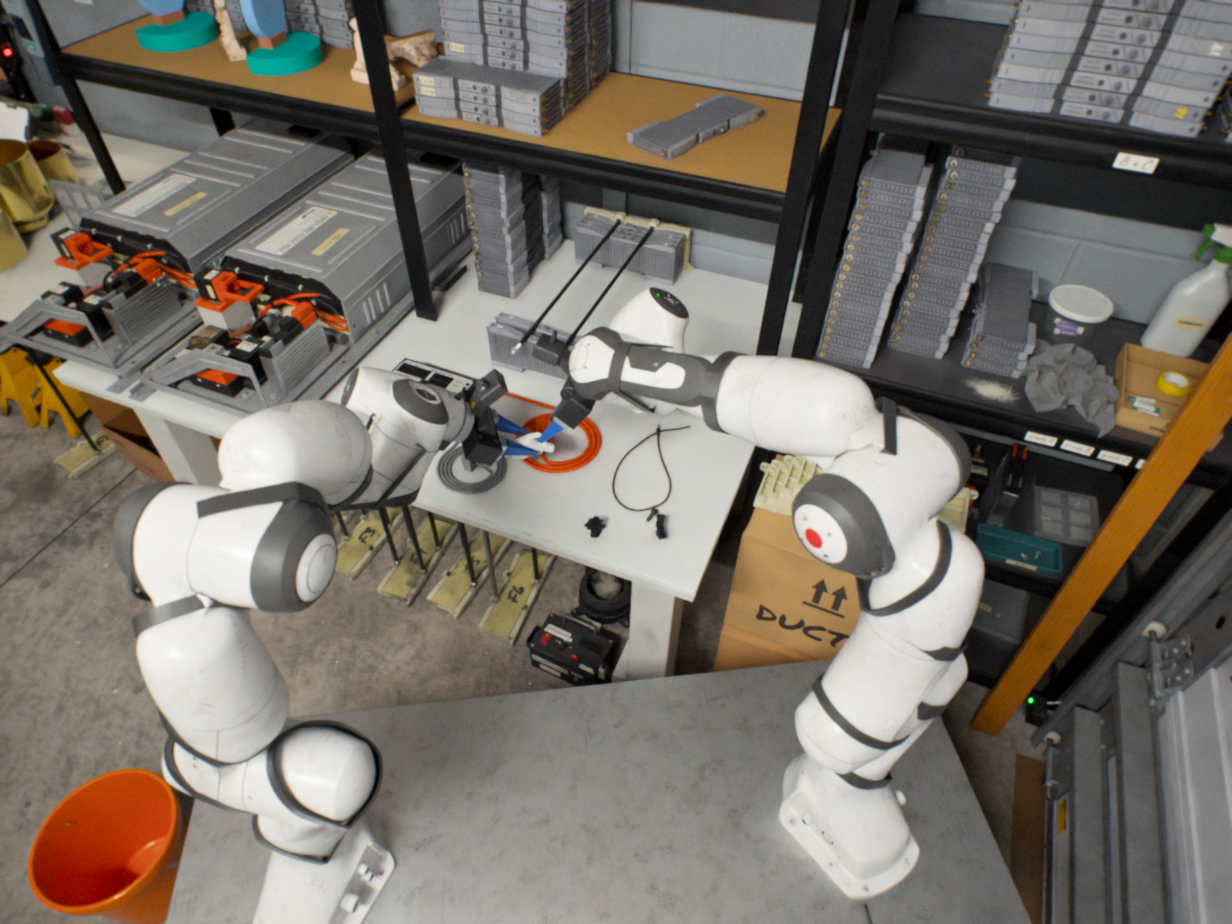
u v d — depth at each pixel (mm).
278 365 1562
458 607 2152
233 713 771
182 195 1873
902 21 1373
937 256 1389
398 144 1538
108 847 1660
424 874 1163
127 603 2188
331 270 1648
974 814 1228
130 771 1584
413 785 1254
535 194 1885
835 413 806
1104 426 1388
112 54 1741
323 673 2042
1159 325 1508
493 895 1144
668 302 1101
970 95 1145
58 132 2550
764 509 1548
